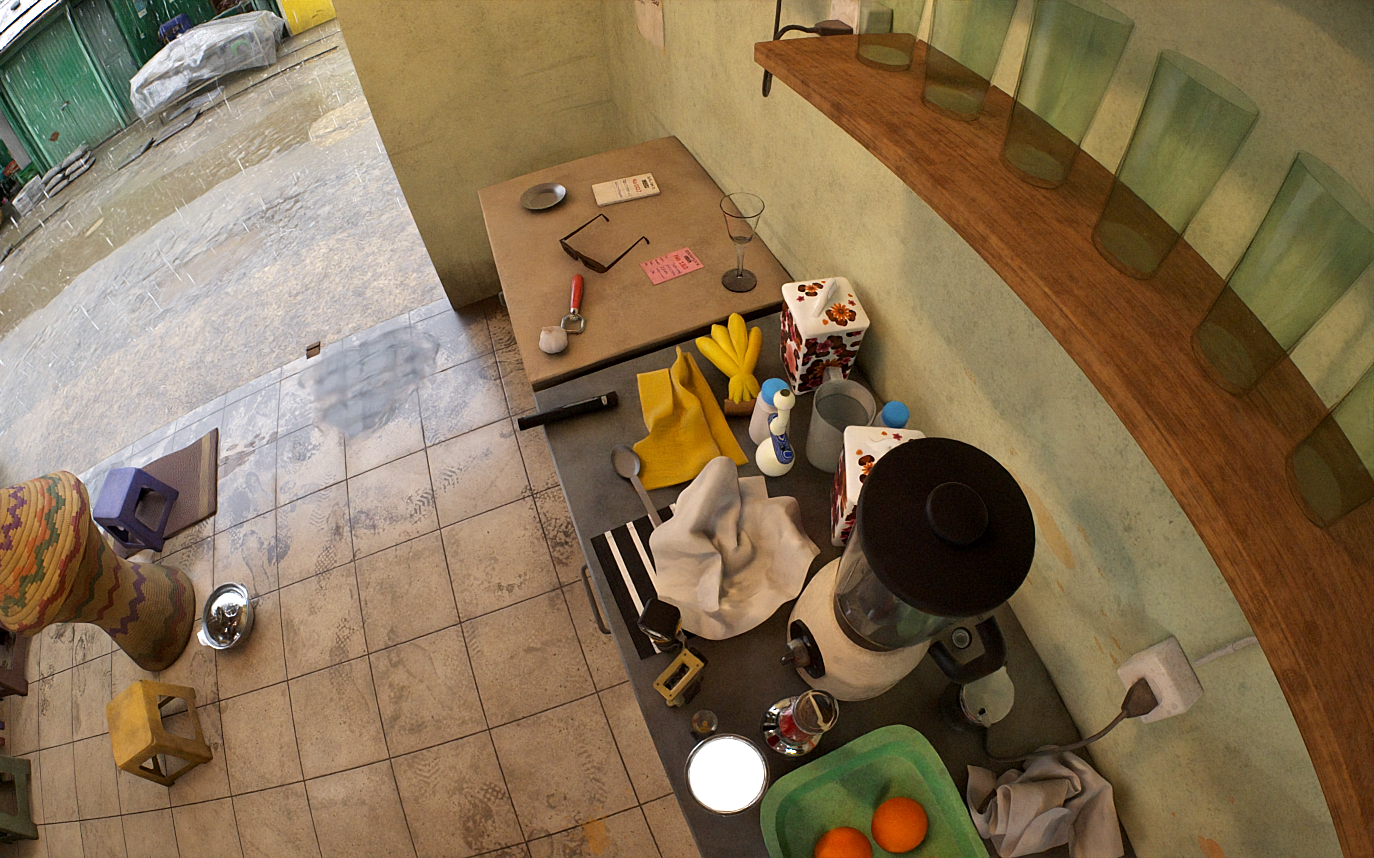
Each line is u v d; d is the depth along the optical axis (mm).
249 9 6448
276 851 1215
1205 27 232
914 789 613
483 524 1791
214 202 3182
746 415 898
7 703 1291
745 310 1028
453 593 1672
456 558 1732
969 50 461
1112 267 310
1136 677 470
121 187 3836
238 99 4467
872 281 822
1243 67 221
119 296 2735
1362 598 180
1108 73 333
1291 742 300
